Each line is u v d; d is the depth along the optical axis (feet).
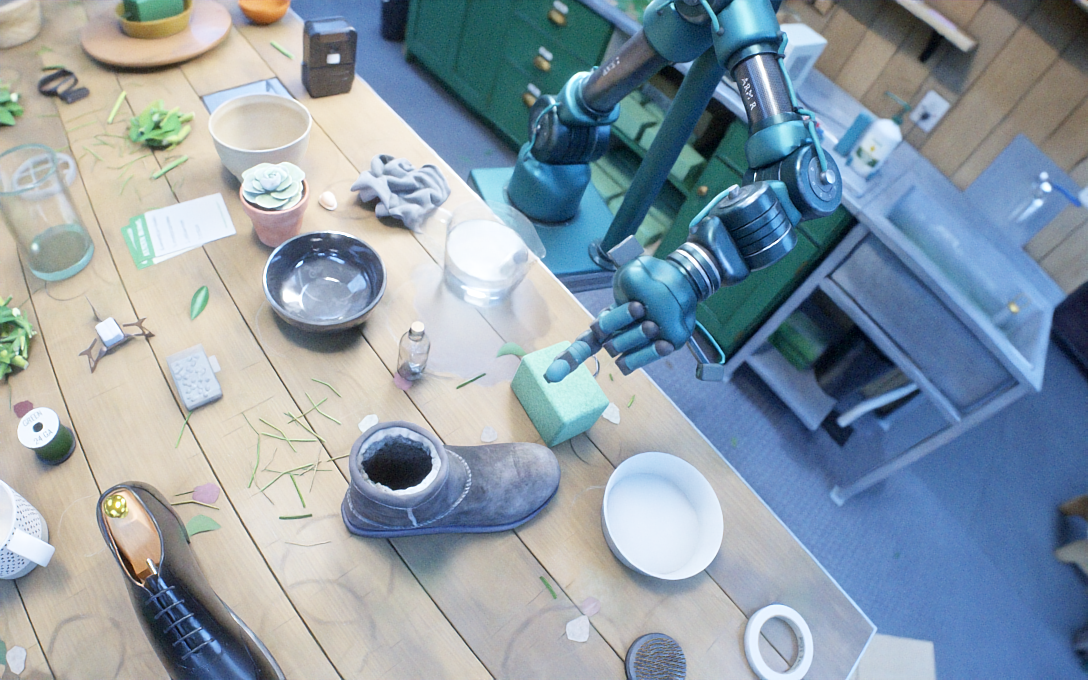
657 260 1.777
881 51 5.479
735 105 5.209
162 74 3.150
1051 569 6.728
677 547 2.300
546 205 3.583
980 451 7.706
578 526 2.256
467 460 1.975
